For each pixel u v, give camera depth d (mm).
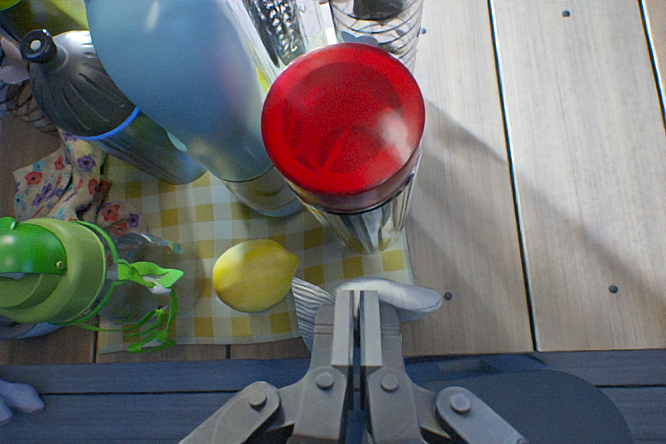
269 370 1090
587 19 385
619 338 332
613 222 349
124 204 400
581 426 708
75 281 228
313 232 382
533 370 736
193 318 382
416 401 115
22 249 209
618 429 699
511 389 733
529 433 716
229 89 183
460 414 106
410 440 100
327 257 376
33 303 220
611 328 334
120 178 420
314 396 112
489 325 347
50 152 439
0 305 215
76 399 1147
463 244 362
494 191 367
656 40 373
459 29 401
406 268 364
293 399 117
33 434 1145
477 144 377
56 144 440
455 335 349
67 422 1138
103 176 415
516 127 375
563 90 376
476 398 110
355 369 191
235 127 208
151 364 1137
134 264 270
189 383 1112
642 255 341
